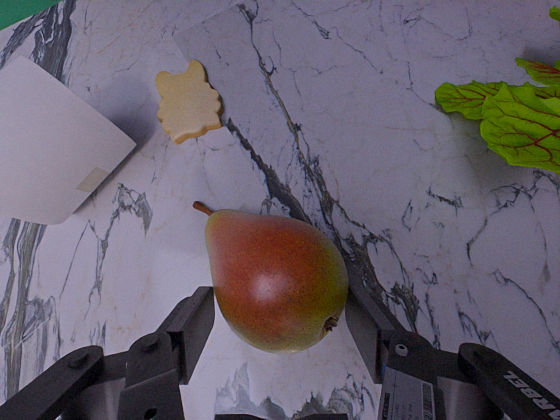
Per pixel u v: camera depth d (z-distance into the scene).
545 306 0.131
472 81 0.179
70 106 0.133
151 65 0.229
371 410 0.125
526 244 0.143
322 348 0.137
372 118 0.183
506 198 0.153
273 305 0.085
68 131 0.136
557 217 0.146
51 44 0.258
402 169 0.167
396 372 0.056
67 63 0.244
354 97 0.191
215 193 0.177
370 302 0.097
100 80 0.230
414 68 0.194
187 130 0.189
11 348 0.156
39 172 0.133
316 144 0.181
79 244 0.175
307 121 0.189
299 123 0.189
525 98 0.134
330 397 0.129
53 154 0.134
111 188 0.188
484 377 0.060
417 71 0.193
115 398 0.066
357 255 0.151
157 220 0.175
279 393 0.132
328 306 0.090
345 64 0.204
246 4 0.244
